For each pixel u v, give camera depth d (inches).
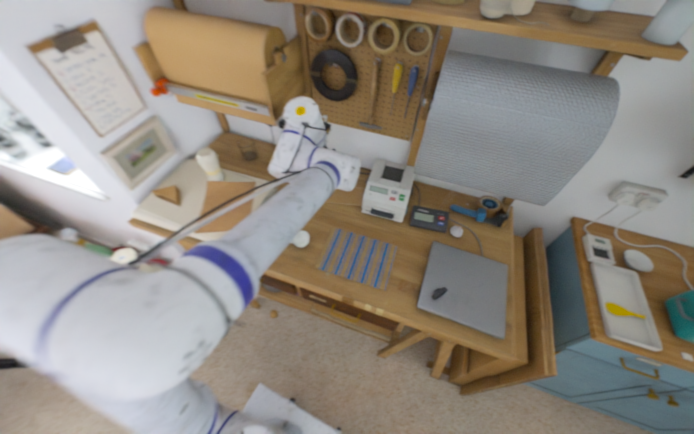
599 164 42.84
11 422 58.14
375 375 65.27
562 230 54.54
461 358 56.37
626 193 43.09
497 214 50.18
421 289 41.12
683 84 32.80
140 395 10.72
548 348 40.20
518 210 54.53
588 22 27.64
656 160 39.76
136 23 41.98
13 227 64.65
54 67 34.17
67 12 34.32
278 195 21.23
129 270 12.80
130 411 17.46
